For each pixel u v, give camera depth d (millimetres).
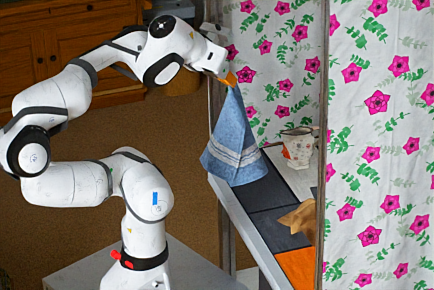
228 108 2737
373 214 2388
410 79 2230
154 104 5046
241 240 4055
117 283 2616
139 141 4743
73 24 4752
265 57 3151
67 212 4259
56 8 4684
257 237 2887
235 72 3149
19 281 3863
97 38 4817
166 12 5166
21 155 2283
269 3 3067
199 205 4276
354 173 2315
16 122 2336
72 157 4638
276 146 3306
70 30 4753
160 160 4593
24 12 4645
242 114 2734
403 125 2286
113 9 4768
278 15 3098
